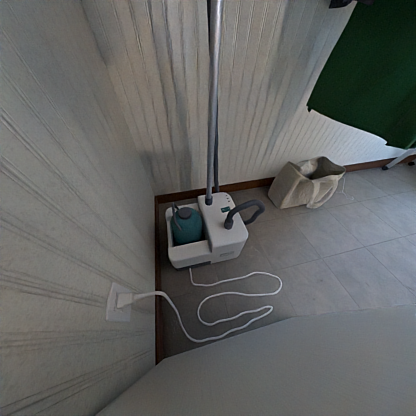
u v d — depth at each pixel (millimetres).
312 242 864
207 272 755
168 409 154
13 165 164
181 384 217
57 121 241
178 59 536
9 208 153
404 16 403
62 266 204
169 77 568
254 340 377
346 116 563
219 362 272
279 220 970
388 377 104
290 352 212
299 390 119
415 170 1334
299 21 534
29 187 178
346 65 528
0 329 131
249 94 675
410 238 879
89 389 213
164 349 567
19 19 204
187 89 609
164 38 491
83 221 262
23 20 210
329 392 107
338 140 1016
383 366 117
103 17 434
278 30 539
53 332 176
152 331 513
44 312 170
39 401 150
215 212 674
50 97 235
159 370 363
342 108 570
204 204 707
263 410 109
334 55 557
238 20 499
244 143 863
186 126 718
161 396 194
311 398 106
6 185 154
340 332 233
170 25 473
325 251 827
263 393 130
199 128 739
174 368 335
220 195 748
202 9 464
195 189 1050
